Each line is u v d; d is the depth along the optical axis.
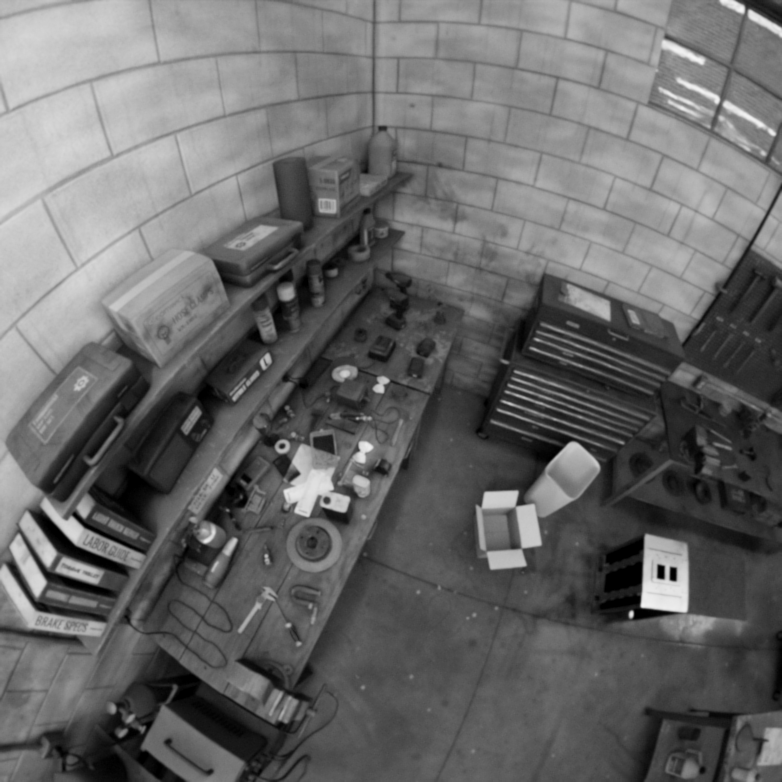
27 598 0.396
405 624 1.769
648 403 1.680
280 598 1.135
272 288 1.339
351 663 1.605
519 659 1.592
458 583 1.933
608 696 1.338
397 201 1.869
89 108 0.385
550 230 1.622
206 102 0.653
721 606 1.548
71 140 0.391
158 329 0.643
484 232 1.807
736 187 0.904
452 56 1.106
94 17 0.249
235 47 0.611
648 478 1.751
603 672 1.455
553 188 1.438
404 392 1.734
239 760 0.662
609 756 1.049
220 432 1.020
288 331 1.326
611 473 2.407
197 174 0.762
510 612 1.794
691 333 1.533
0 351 0.413
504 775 1.095
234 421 1.049
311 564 1.225
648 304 1.633
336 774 1.132
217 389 1.045
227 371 1.082
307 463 1.521
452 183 1.654
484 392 2.848
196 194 0.797
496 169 1.494
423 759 1.208
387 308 2.254
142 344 0.636
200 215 0.845
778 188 0.751
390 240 1.849
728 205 0.990
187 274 0.662
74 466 0.479
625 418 1.731
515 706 1.395
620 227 1.412
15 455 0.420
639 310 1.563
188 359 0.713
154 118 0.546
